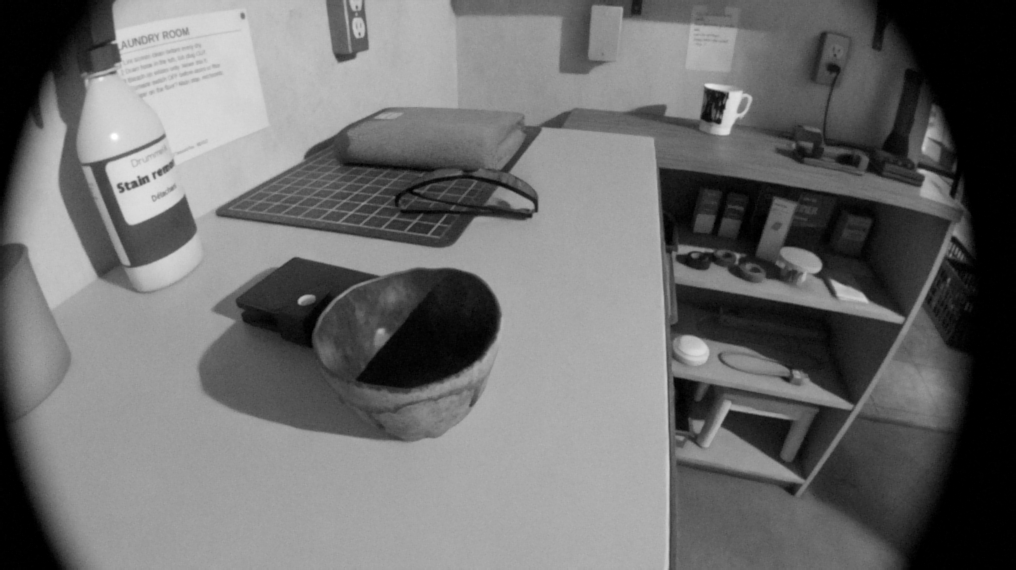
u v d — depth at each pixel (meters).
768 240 0.935
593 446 0.225
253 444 0.226
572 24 0.989
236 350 0.288
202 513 0.193
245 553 0.179
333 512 0.196
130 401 0.248
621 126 0.928
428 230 0.423
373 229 0.426
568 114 1.106
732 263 0.933
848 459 1.216
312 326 0.279
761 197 0.992
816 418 1.099
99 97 0.272
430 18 0.935
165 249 0.339
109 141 0.279
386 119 0.624
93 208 0.358
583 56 1.020
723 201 1.084
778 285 0.881
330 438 0.230
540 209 0.470
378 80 0.787
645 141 0.688
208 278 0.363
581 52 1.017
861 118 0.884
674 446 0.224
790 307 1.172
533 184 0.531
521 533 0.189
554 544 0.184
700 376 1.025
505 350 0.286
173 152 0.427
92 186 0.288
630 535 0.186
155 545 0.178
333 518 0.194
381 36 0.767
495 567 0.177
